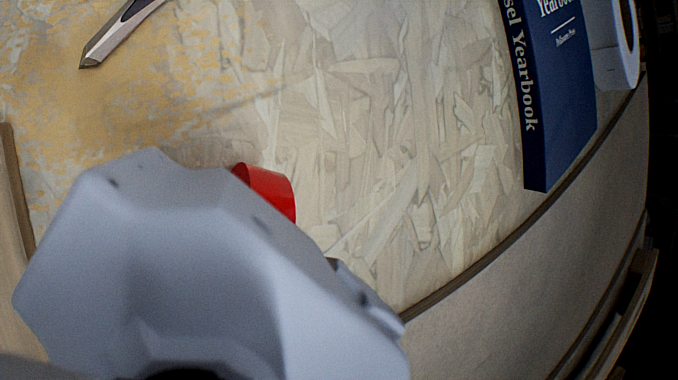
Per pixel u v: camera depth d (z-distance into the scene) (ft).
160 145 0.581
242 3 0.578
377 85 0.559
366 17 0.563
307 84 0.568
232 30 0.578
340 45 0.565
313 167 0.564
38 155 0.592
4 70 0.601
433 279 0.537
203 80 0.579
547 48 0.442
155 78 0.582
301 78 0.569
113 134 0.586
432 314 0.498
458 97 0.544
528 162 0.500
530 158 0.492
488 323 0.480
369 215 0.554
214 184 0.180
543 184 0.444
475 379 0.473
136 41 0.585
